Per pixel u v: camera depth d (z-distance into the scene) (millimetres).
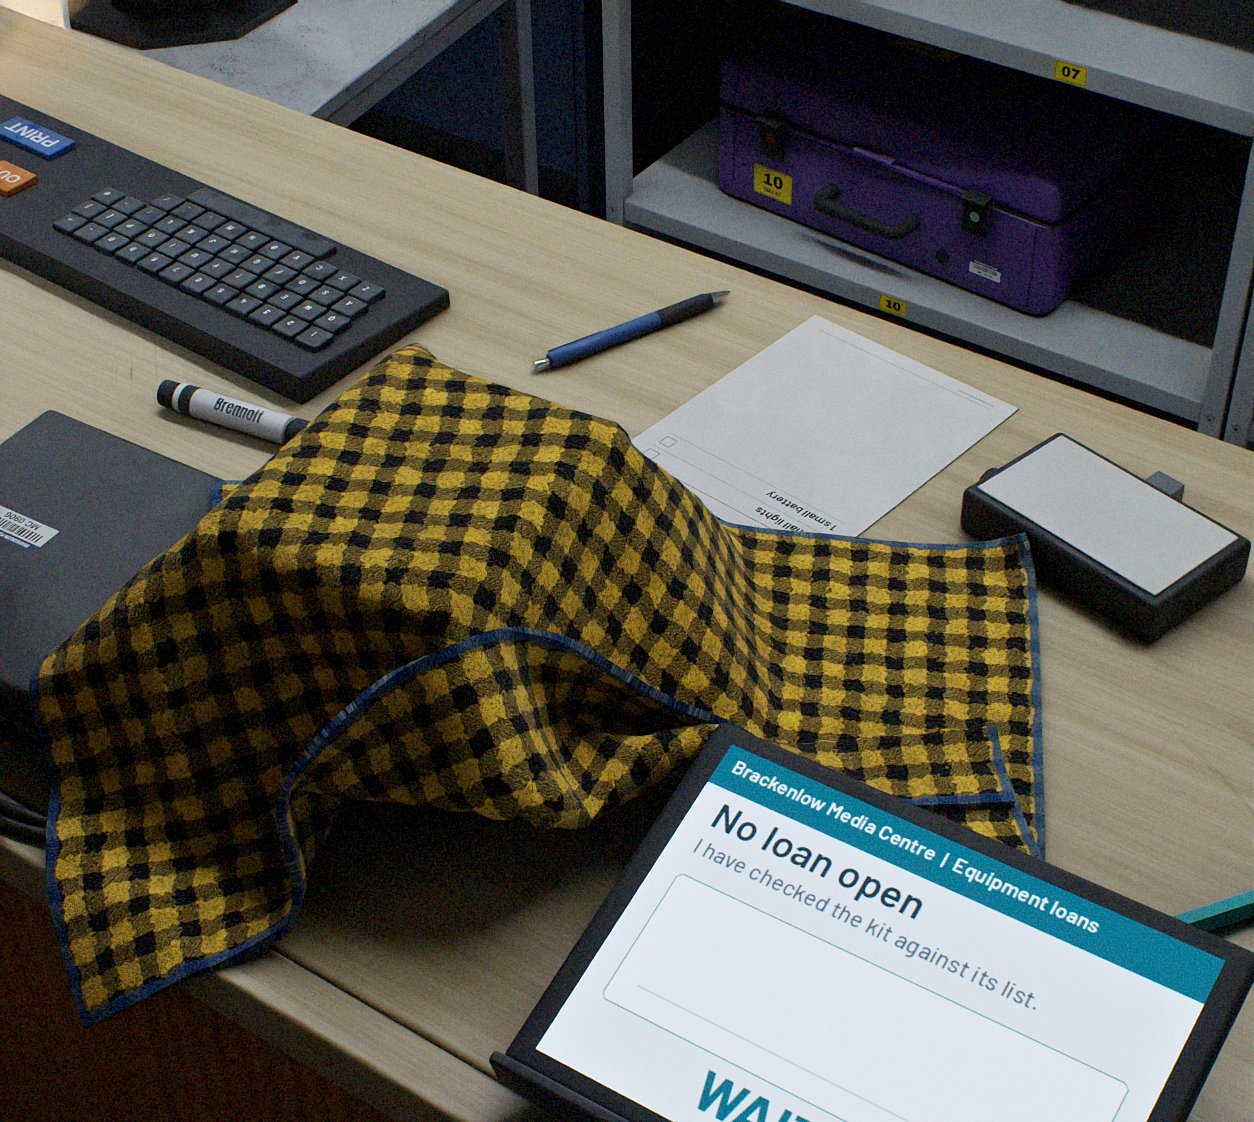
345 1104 971
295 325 1305
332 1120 988
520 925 981
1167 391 2643
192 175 1485
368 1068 925
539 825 1026
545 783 944
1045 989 875
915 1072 864
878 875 916
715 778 957
